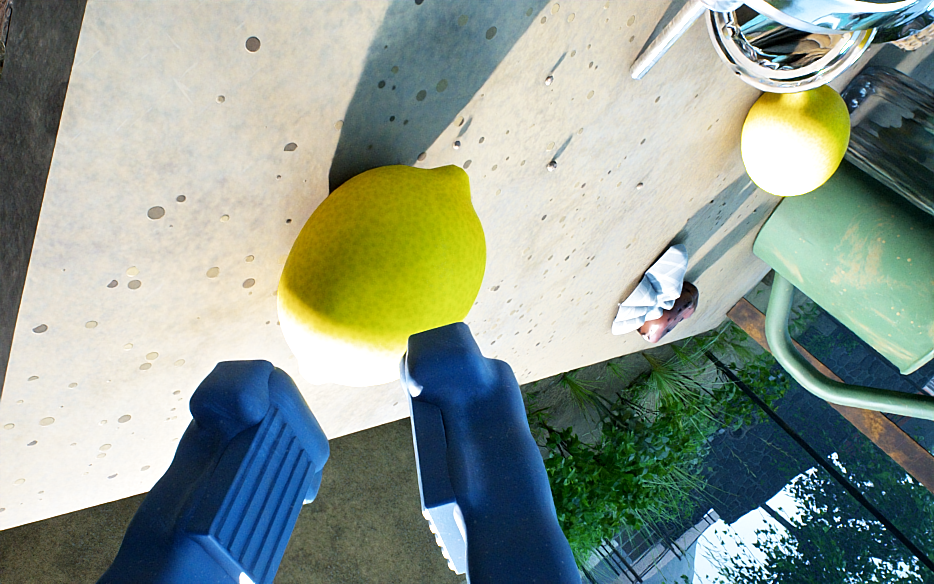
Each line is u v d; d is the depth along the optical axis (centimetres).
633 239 37.0
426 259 15.7
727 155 37.1
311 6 13.8
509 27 18.2
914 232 46.9
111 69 12.3
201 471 12.2
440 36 16.8
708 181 38.2
